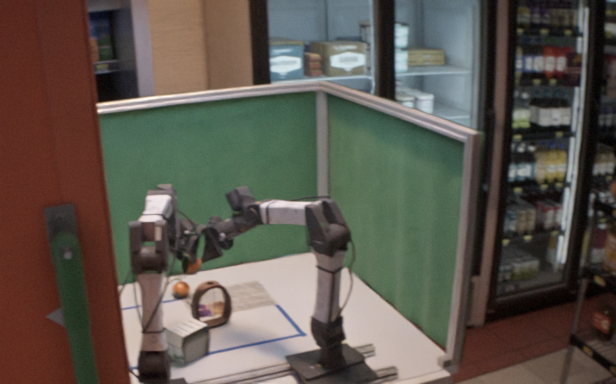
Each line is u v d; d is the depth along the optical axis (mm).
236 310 2291
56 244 637
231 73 3099
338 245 1703
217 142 2417
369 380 1836
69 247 654
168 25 3322
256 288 2431
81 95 625
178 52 3394
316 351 1950
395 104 1942
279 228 2622
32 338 720
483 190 3306
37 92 616
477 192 1670
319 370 1841
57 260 641
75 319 668
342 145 2381
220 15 3086
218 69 3291
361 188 2311
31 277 692
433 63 3330
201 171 2442
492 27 2939
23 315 707
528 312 3810
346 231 1708
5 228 664
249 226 1937
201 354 2034
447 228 1853
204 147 2410
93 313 723
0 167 637
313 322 1827
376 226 2251
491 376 3272
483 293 3605
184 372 1969
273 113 2419
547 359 3354
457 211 1784
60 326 723
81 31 600
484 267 3531
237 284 2472
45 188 657
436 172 1840
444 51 3356
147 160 2376
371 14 2909
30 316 709
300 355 1937
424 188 1926
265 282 2472
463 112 3307
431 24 3407
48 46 598
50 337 725
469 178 1634
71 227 674
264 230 2598
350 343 2044
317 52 3058
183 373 1965
